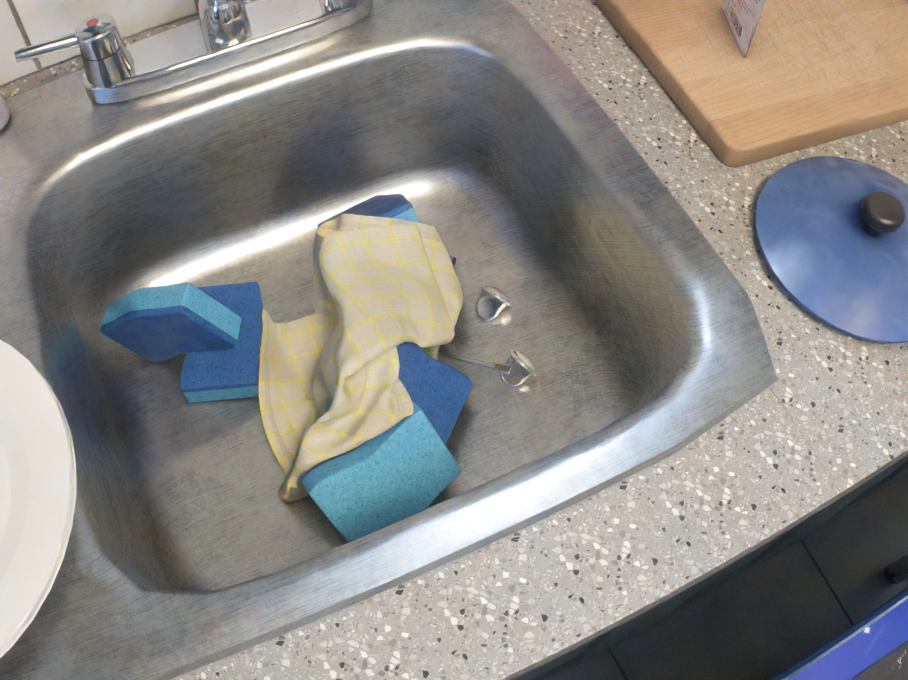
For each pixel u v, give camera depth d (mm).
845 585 1308
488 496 454
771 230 544
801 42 640
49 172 577
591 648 992
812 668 440
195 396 653
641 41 636
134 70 601
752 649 1256
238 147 658
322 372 615
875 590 1301
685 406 484
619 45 659
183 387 641
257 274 730
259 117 643
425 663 411
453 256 743
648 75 640
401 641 416
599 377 671
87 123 601
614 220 584
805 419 485
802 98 602
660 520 452
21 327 505
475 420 662
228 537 606
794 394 494
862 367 504
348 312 597
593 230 620
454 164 767
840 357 508
